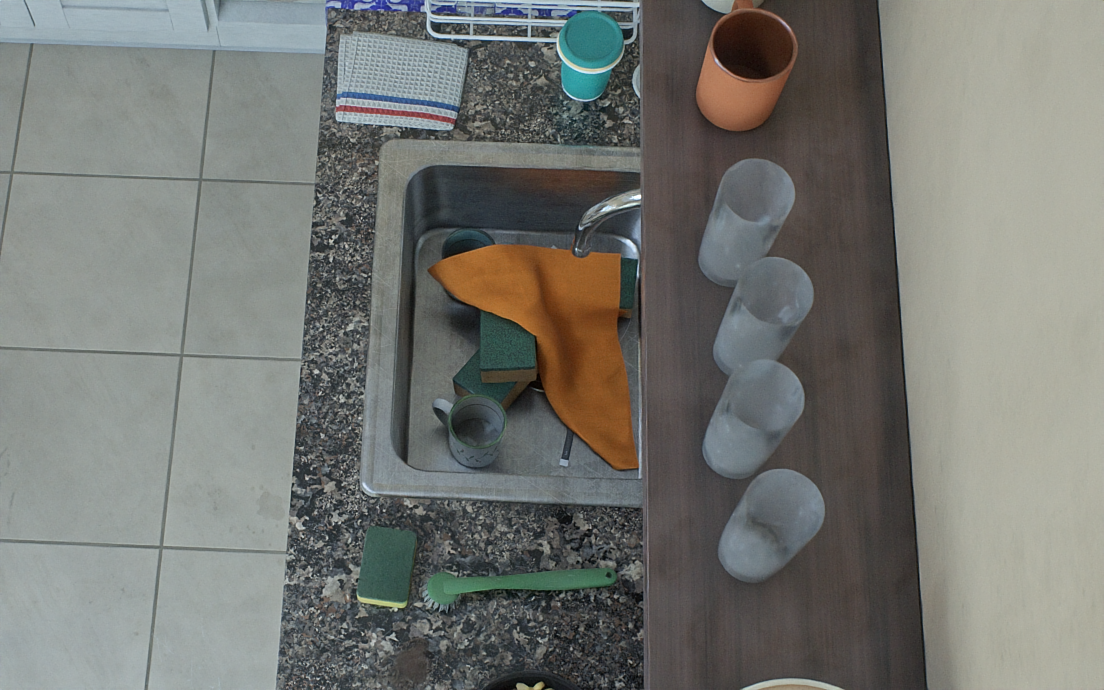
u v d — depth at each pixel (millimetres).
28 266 3122
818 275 1430
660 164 1472
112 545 2916
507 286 2176
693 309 1419
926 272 1348
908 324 1394
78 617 2866
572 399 2206
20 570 2899
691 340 1408
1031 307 1101
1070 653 1008
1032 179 1109
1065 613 1019
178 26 3117
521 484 1997
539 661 1918
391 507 1989
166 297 3096
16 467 2971
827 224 1449
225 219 3157
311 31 3224
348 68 2208
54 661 2838
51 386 3030
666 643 1310
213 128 3233
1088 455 993
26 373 3040
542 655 1921
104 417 3006
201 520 2932
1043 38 1099
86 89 3268
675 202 1458
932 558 1299
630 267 2233
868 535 1342
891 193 1466
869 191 1461
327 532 1978
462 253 2199
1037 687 1061
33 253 3132
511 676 1872
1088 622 982
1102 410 974
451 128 2182
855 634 1312
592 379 2229
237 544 2915
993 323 1176
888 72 1493
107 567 2900
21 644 2849
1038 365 1083
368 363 2057
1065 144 1051
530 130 2185
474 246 2260
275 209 3165
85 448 2984
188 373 3038
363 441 2018
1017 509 1112
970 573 1205
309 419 2033
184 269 3118
